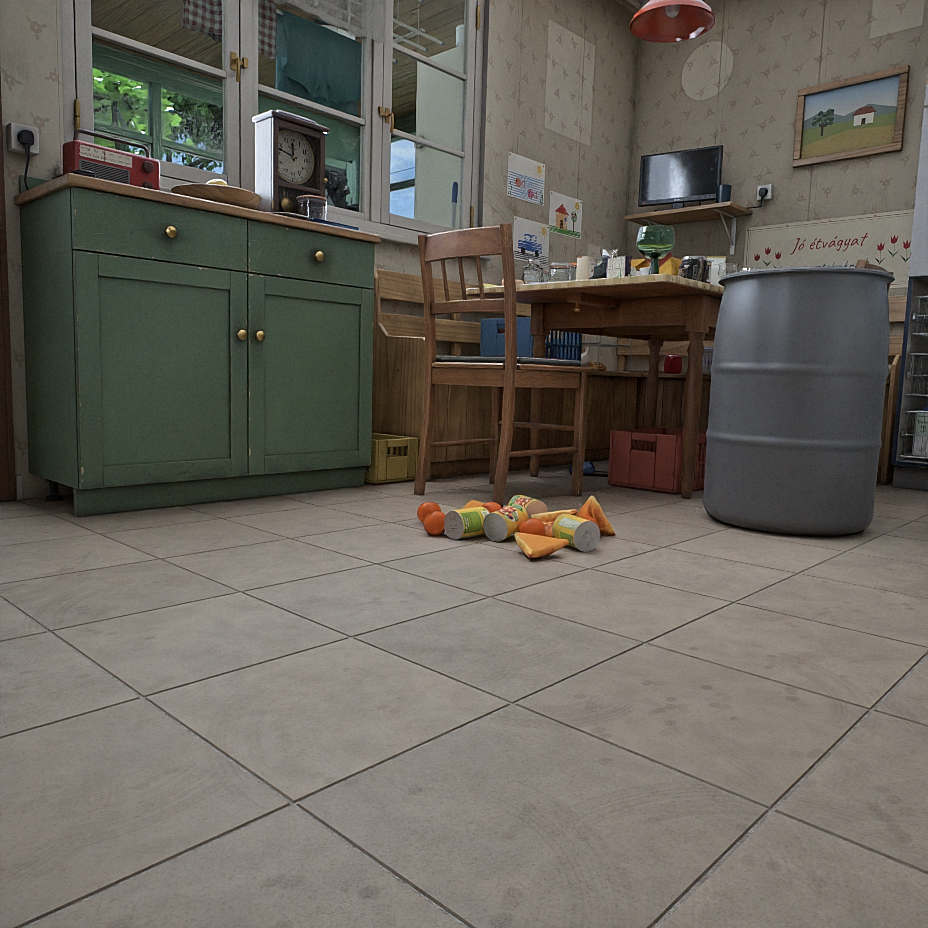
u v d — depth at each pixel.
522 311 3.884
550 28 3.900
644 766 0.829
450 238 2.434
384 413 3.124
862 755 0.869
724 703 0.999
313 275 2.514
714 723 0.939
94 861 0.643
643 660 1.144
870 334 2.045
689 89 4.278
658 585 1.567
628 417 4.059
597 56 4.213
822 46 3.789
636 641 1.226
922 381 3.370
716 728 0.926
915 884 0.646
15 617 1.251
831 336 2.024
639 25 3.114
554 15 3.913
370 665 1.092
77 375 2.016
